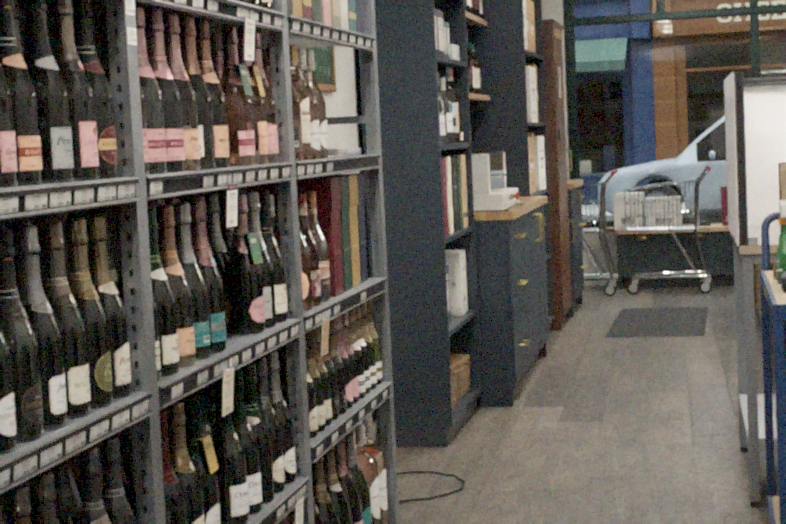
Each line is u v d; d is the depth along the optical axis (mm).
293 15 3929
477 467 5990
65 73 2573
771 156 5963
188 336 3056
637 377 7955
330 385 4214
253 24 3480
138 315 2771
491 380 7298
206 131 3212
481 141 8850
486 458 6148
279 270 3727
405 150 6362
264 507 3534
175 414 3072
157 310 2932
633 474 5744
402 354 6438
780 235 4210
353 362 4467
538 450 6254
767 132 5958
